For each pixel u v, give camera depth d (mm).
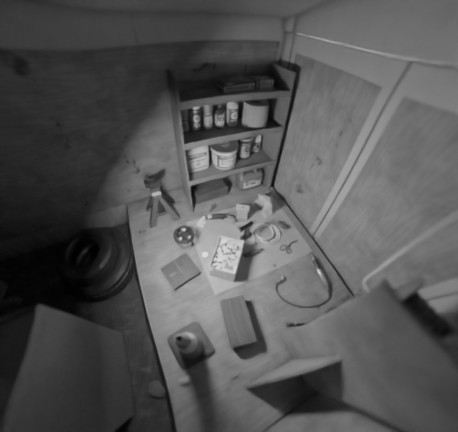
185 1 815
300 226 1729
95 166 1408
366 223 1127
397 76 736
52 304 1405
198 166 1603
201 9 909
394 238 963
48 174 1263
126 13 838
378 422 564
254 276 1430
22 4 723
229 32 1078
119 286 1477
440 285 802
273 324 1216
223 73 1280
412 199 825
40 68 855
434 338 337
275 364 1056
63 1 727
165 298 1297
